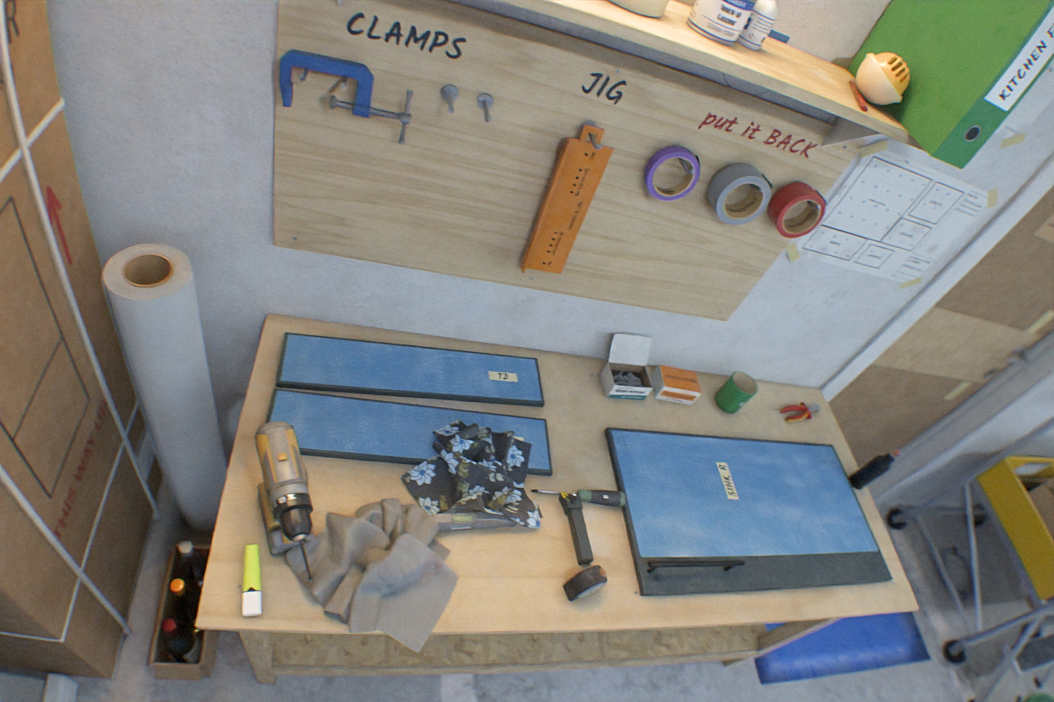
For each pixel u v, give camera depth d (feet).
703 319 4.862
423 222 3.749
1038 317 5.908
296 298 4.215
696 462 4.606
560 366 4.884
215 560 3.099
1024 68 2.261
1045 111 3.489
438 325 4.593
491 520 3.660
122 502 4.393
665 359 5.242
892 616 7.431
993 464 7.056
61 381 3.189
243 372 4.793
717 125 3.405
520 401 4.439
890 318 5.106
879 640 7.122
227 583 3.047
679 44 2.356
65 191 2.929
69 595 3.467
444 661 4.810
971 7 2.404
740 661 6.111
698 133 3.439
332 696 4.961
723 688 6.131
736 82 3.252
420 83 3.039
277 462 2.861
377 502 3.574
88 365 3.546
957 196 4.030
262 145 3.256
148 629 4.780
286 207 3.545
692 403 5.111
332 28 2.758
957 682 7.066
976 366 6.563
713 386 5.344
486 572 3.567
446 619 3.314
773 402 5.475
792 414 5.455
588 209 3.801
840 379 5.708
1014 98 2.382
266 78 2.957
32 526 2.946
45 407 3.020
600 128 3.245
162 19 2.633
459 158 3.417
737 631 5.837
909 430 7.615
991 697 7.062
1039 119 3.539
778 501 4.619
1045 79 3.278
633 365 4.925
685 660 5.630
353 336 4.392
